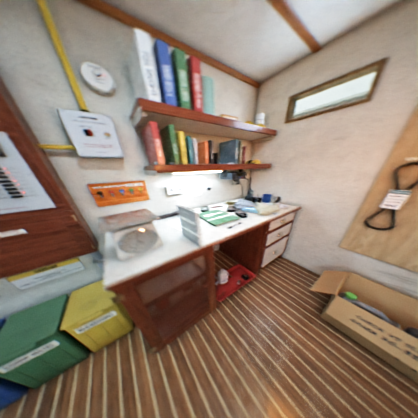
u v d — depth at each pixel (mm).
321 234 1038
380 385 572
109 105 625
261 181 1300
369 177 753
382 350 636
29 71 480
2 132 435
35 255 579
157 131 604
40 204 542
